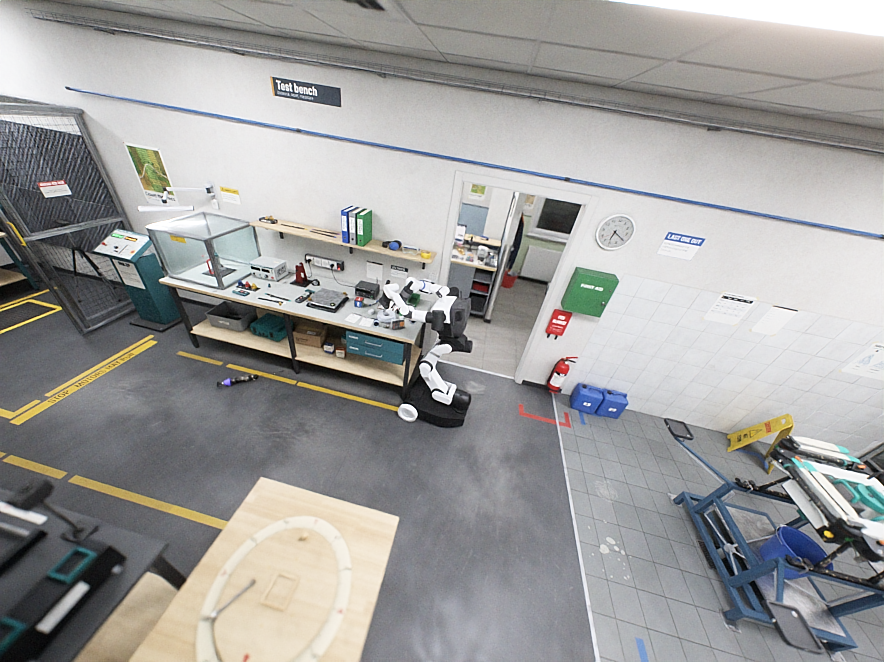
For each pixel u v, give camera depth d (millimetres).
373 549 1424
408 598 1873
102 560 1129
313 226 3052
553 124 2216
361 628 1203
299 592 1241
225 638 1110
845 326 2572
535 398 3467
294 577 1272
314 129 2556
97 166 3068
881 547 1509
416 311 2318
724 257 2469
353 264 3202
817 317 2577
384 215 2844
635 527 2427
